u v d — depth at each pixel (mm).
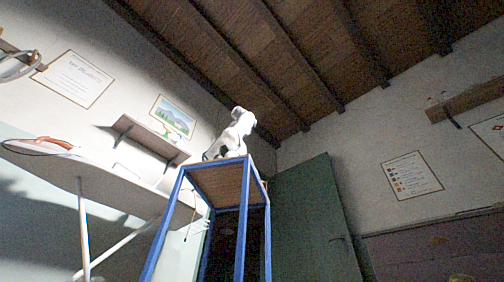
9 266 1201
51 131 1564
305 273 2137
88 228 1459
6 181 1322
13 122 1460
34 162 1206
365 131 2789
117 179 1285
